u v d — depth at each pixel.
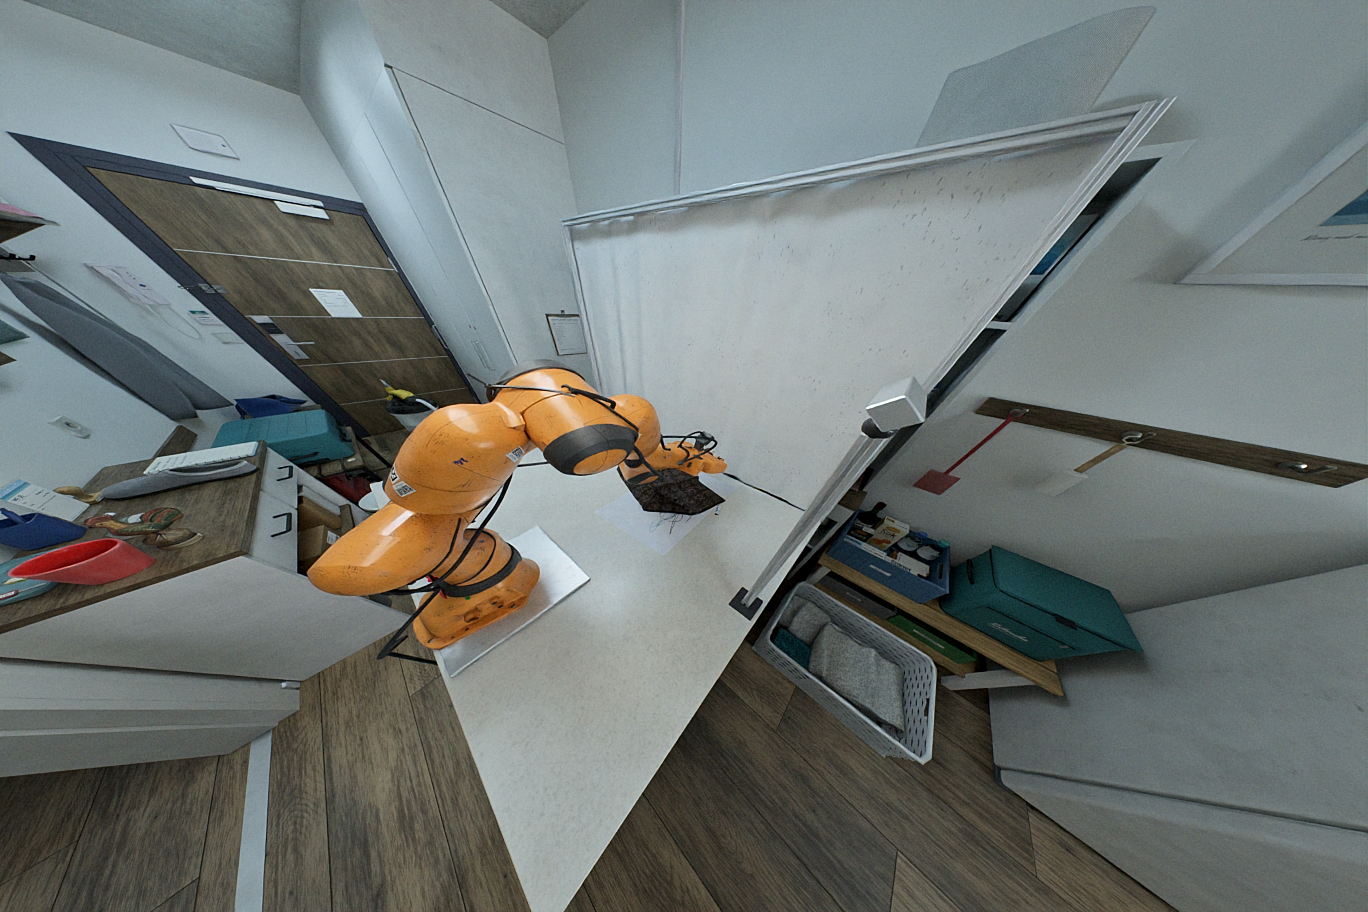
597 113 1.082
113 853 0.655
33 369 0.954
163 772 0.764
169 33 1.154
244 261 1.630
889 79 0.623
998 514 0.945
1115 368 0.638
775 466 0.887
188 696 0.699
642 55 0.890
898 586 0.994
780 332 0.648
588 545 0.718
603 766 0.382
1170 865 0.603
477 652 0.482
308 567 1.049
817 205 0.484
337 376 2.136
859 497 0.952
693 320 0.774
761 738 0.902
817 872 0.693
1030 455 0.812
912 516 1.146
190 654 0.709
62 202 1.259
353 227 1.830
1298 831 0.444
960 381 0.667
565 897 0.298
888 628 1.134
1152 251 0.539
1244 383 0.551
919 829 0.762
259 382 1.901
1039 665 0.836
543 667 0.479
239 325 1.729
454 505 0.316
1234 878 0.528
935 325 0.470
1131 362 0.620
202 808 0.717
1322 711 0.489
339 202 1.745
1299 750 0.484
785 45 0.692
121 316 1.476
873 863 0.710
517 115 1.104
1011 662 0.829
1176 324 0.563
